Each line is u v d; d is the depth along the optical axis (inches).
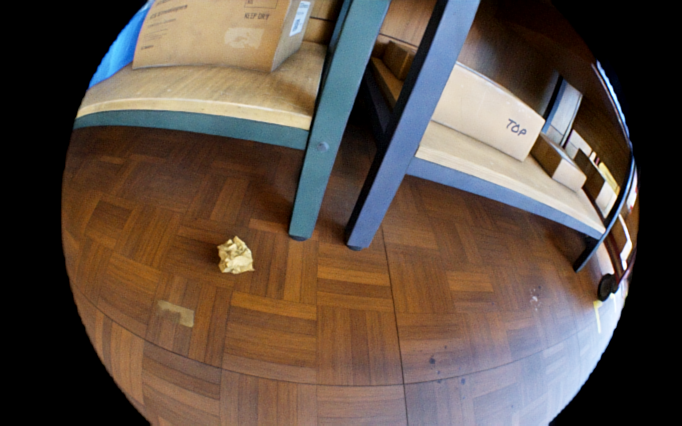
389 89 21.19
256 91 13.72
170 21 12.03
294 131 13.39
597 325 20.09
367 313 16.05
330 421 10.42
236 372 11.00
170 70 14.27
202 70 14.94
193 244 15.52
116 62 12.41
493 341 16.46
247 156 23.59
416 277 19.25
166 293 12.42
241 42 14.89
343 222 21.17
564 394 11.65
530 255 25.98
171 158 20.36
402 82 24.89
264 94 13.63
